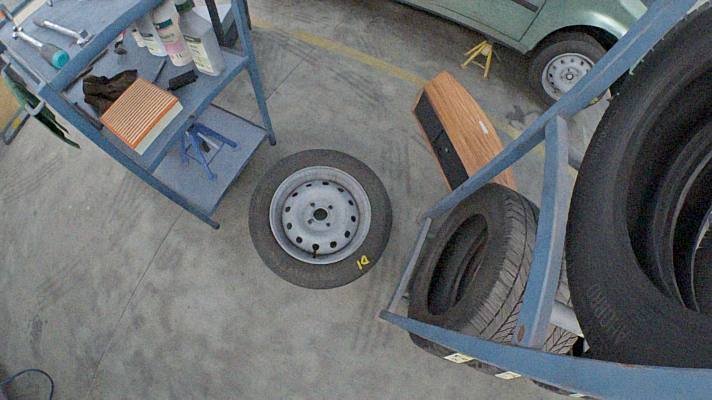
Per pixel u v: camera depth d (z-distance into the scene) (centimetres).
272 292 98.7
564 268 48.5
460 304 54.8
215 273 98.9
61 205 98.9
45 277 83.1
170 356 82.8
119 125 55.3
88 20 32.6
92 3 35.4
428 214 105.5
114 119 56.0
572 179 136.0
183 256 99.7
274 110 131.9
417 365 91.7
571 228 33.1
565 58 116.3
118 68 69.1
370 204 99.7
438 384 88.7
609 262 22.8
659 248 25.3
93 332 79.5
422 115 129.2
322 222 98.2
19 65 36.5
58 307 79.4
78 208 100.1
